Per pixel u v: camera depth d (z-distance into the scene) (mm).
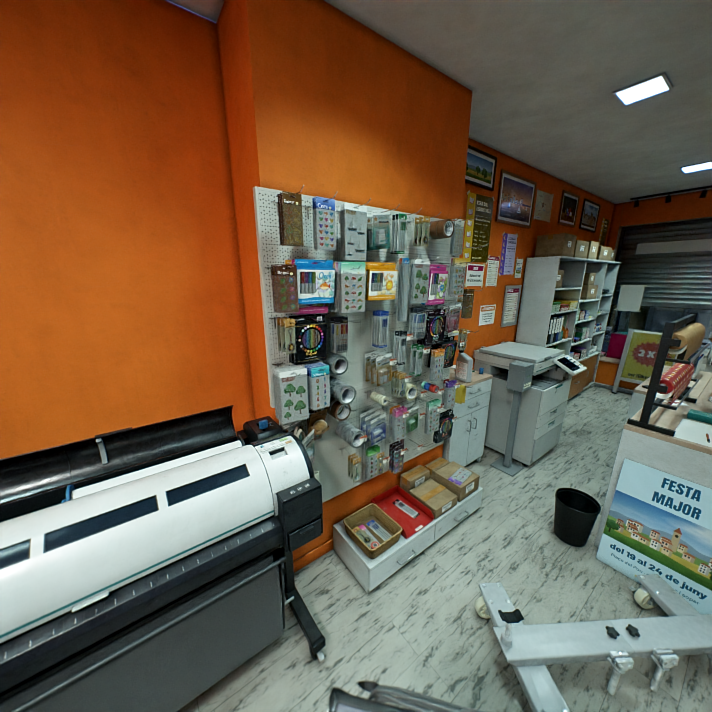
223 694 1314
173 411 1641
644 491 1763
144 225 1405
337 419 1612
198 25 1372
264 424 1413
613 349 4988
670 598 1555
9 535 839
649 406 1727
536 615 1620
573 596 1716
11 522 884
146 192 1385
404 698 502
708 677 1367
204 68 1417
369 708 500
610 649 1300
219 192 1557
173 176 1431
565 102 2050
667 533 1691
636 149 2799
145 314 1478
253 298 1589
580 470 2843
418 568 1884
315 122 1380
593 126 2374
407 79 1622
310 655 1449
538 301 3492
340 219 1406
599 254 4019
